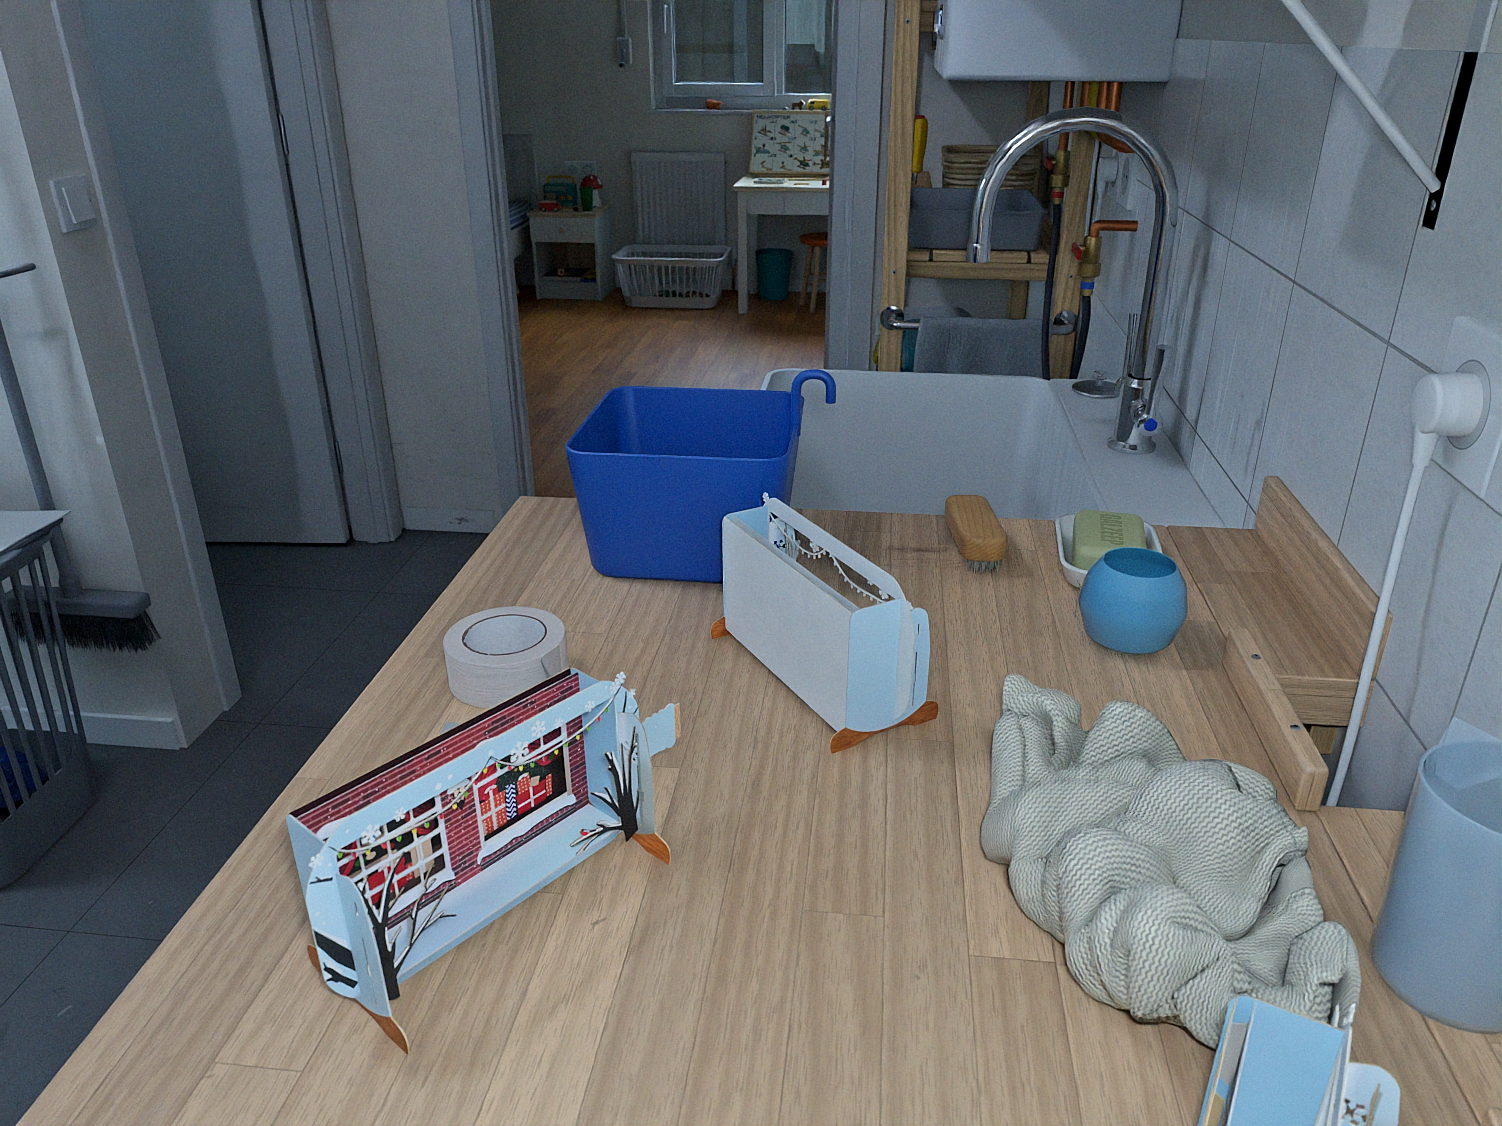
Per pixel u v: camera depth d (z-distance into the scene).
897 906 0.549
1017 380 1.515
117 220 1.939
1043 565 0.895
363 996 0.480
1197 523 1.069
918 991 0.500
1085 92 1.633
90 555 2.062
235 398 2.918
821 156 5.588
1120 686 0.731
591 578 0.874
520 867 0.560
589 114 5.798
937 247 1.985
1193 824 0.507
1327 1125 0.347
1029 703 0.600
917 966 0.513
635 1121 0.441
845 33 2.621
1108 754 0.590
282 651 2.584
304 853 0.468
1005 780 0.566
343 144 2.749
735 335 5.212
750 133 5.746
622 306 5.752
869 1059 0.467
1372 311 0.769
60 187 1.802
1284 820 0.516
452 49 2.625
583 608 0.829
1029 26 1.369
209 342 2.854
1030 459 1.541
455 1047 0.473
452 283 2.885
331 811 0.476
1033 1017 0.487
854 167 2.635
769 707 0.709
